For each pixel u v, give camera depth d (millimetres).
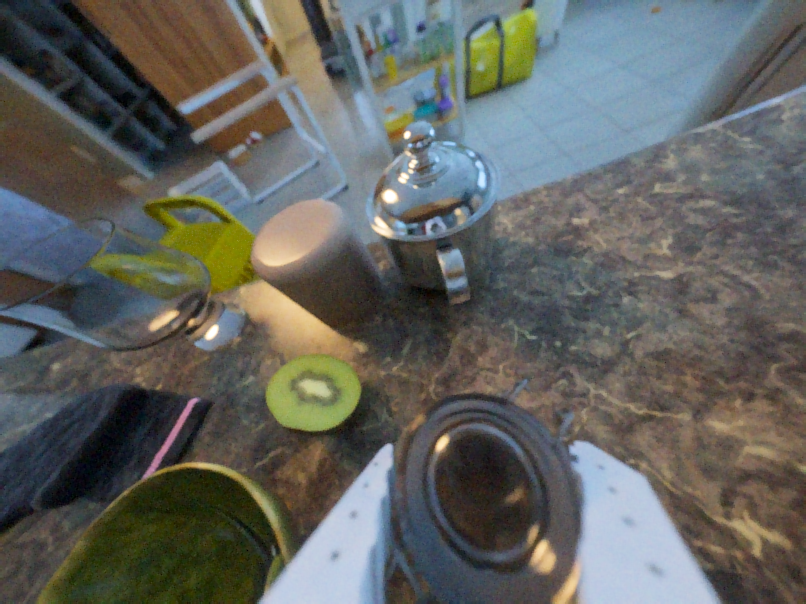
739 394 134
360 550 54
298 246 162
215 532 151
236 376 224
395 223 144
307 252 156
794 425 125
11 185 1272
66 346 308
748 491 119
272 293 265
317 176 2197
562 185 232
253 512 148
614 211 204
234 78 1703
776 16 497
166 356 259
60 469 191
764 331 144
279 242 169
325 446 174
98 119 3046
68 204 1427
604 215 205
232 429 199
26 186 1317
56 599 125
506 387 162
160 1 2131
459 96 1673
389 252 172
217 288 743
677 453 128
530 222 221
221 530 151
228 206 2182
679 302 160
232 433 197
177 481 136
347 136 2418
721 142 209
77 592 129
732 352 142
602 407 144
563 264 193
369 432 170
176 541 147
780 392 131
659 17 1911
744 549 112
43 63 2887
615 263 183
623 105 1589
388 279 232
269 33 4024
